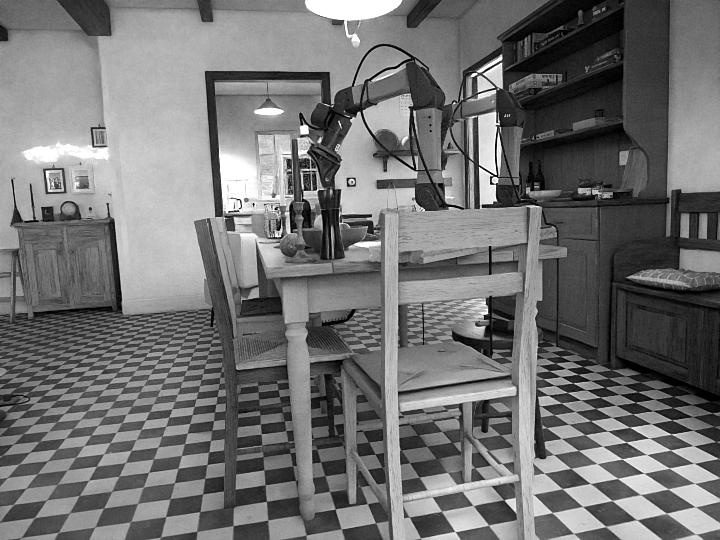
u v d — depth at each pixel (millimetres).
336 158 1506
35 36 4829
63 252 4757
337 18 2162
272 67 4761
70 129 4986
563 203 2886
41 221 5019
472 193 5143
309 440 1442
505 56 3771
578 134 3071
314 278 1401
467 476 1624
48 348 3596
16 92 4847
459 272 1491
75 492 1666
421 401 1150
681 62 2558
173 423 2202
